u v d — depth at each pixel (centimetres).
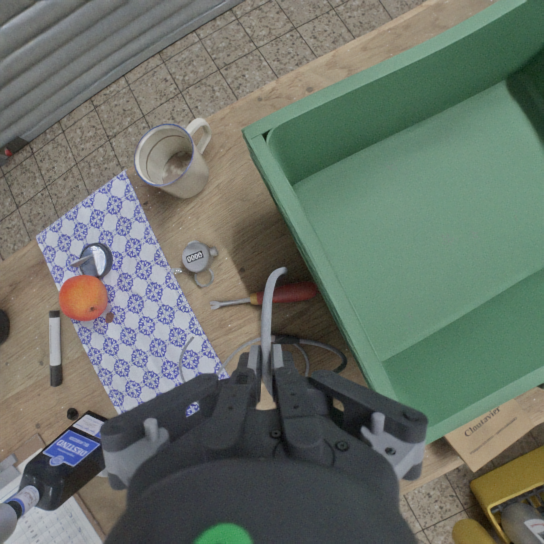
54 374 40.6
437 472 36.9
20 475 42.0
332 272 23.2
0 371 43.3
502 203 36.6
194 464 7.4
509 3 22.4
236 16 134.7
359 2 129.3
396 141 38.1
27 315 43.0
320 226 38.8
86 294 35.4
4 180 144.4
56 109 134.8
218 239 40.4
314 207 38.9
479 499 111.2
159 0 113.9
